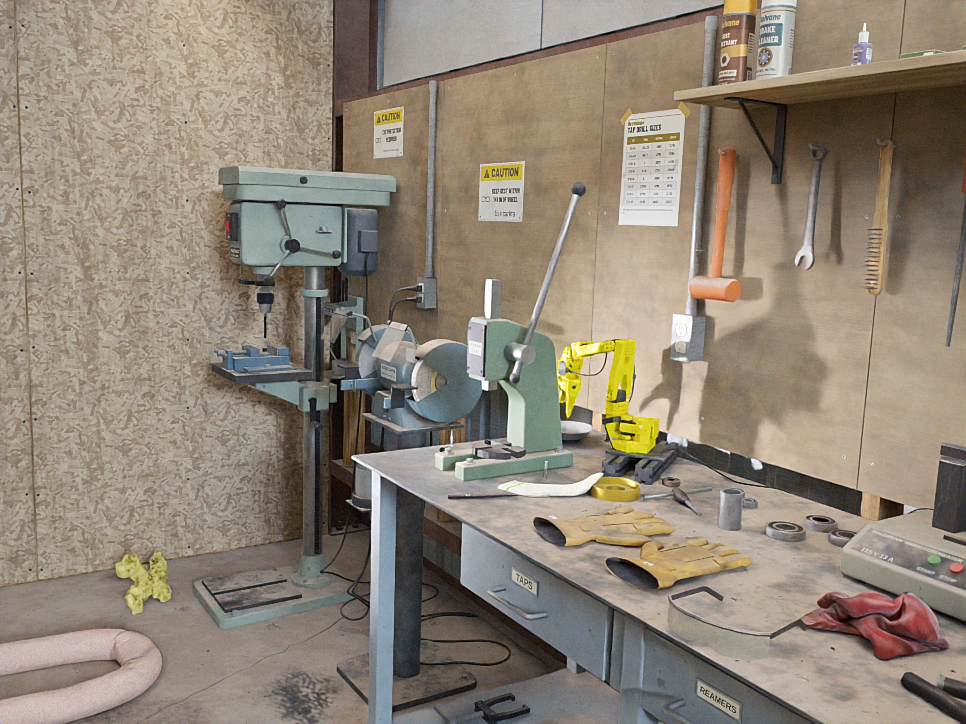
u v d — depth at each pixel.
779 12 1.778
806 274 1.890
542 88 2.630
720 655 1.195
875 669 1.171
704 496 1.907
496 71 2.828
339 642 3.141
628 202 2.341
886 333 1.741
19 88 3.279
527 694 2.407
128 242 3.552
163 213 3.606
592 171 2.459
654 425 2.068
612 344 2.102
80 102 3.391
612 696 2.412
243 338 3.853
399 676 2.872
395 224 3.463
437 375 2.576
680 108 2.169
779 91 1.738
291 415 4.019
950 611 1.319
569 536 1.559
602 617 1.442
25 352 3.415
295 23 3.776
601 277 2.449
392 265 3.502
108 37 3.410
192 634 3.162
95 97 3.416
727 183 2.005
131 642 2.907
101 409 3.589
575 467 2.101
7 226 3.322
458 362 2.588
